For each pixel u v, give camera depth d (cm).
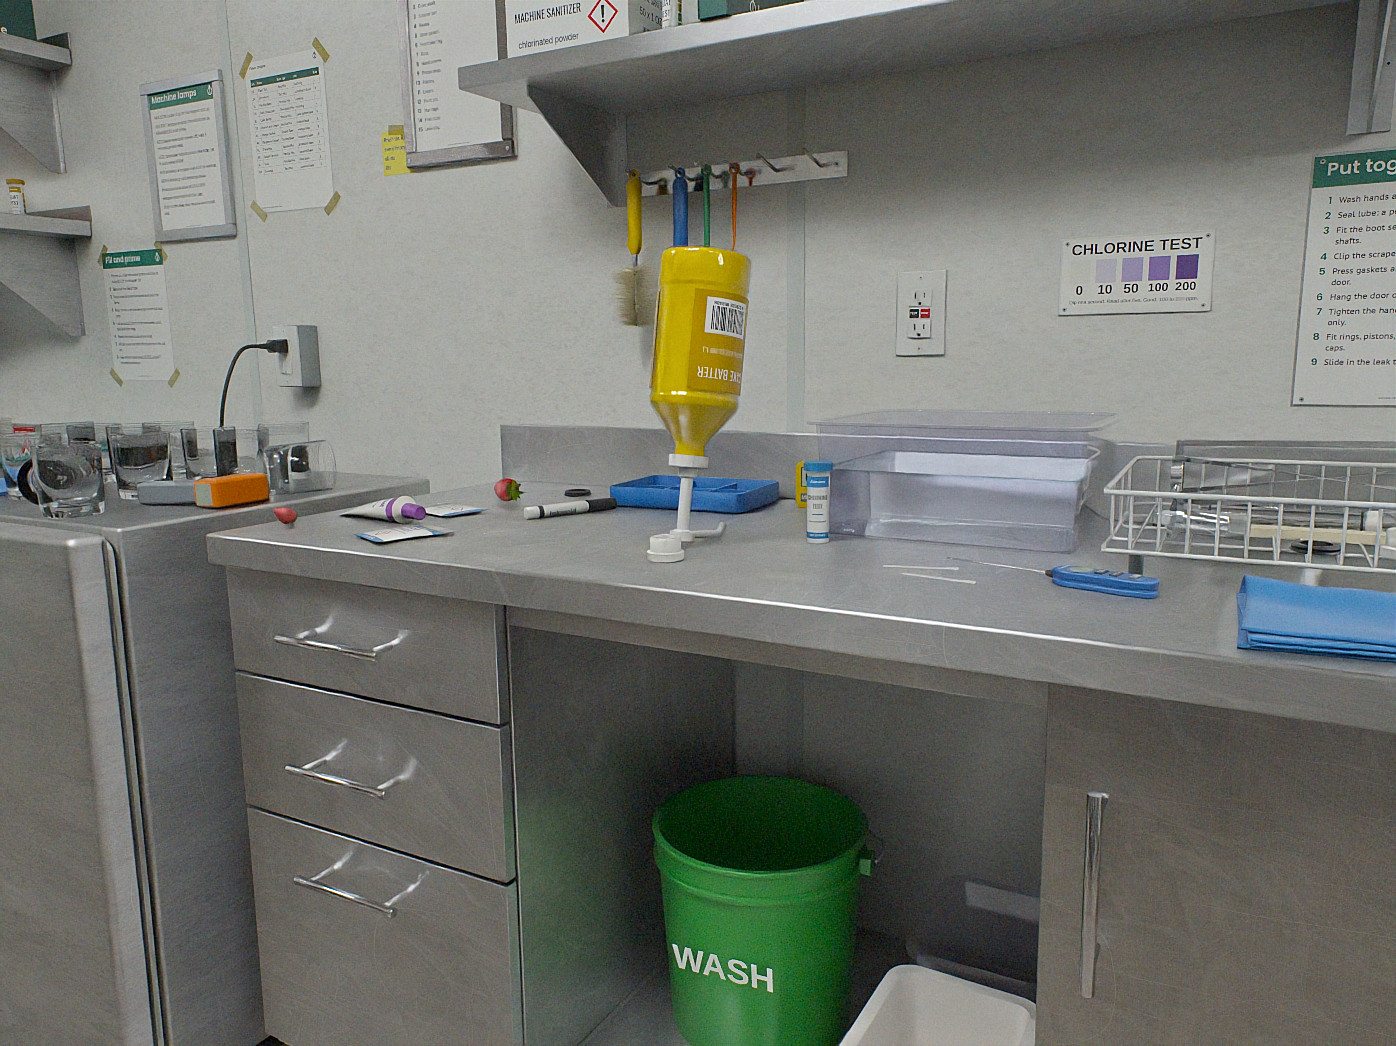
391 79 182.7
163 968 146.9
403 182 184.9
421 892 124.6
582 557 113.4
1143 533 122.9
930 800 152.5
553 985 126.5
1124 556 110.0
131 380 233.1
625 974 141.3
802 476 144.7
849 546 117.4
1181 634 80.7
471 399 184.8
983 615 87.0
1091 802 78.9
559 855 125.7
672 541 109.8
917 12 114.0
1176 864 80.7
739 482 155.3
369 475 190.8
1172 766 79.7
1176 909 81.2
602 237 166.0
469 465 187.4
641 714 140.2
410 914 126.2
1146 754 80.6
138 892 142.6
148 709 141.8
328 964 135.5
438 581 112.7
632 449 166.9
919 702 151.0
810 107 145.7
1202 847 79.6
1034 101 131.2
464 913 121.4
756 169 150.7
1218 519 94.4
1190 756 79.0
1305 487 121.2
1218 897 79.6
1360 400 118.8
